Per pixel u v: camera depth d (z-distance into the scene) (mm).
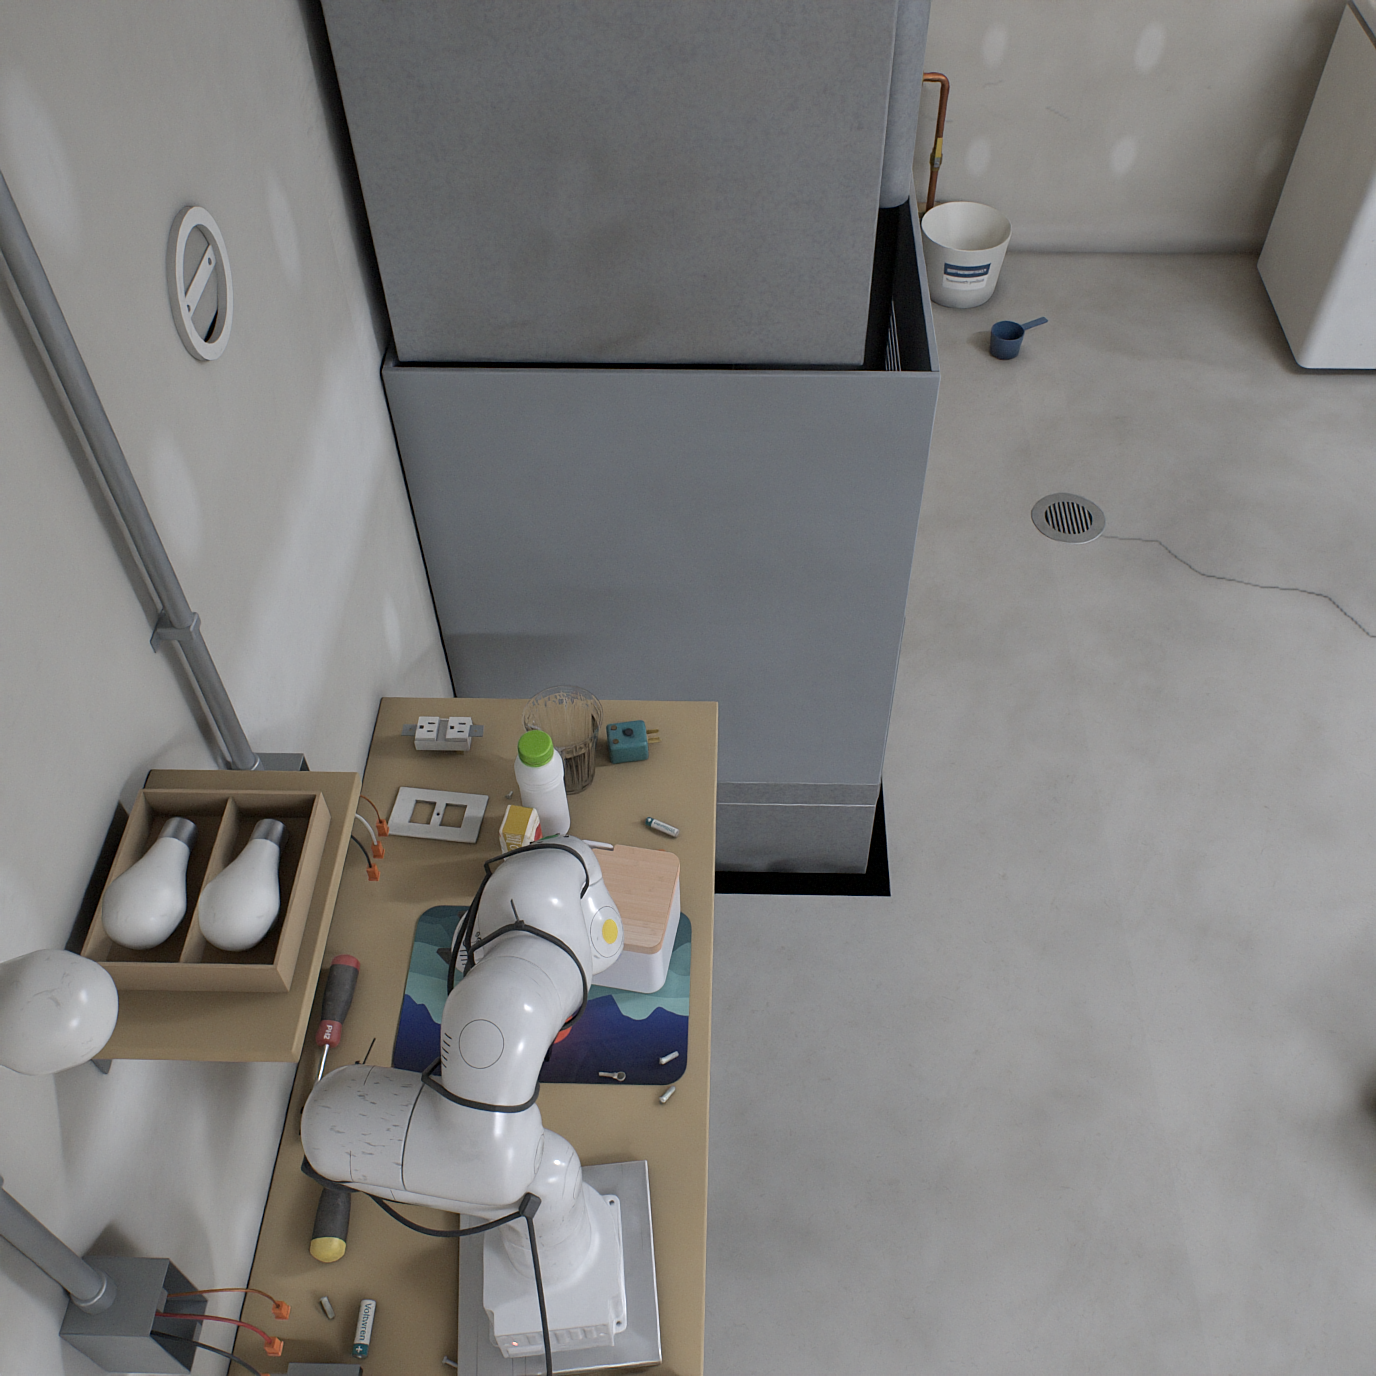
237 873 973
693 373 1778
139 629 1082
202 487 1205
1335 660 3032
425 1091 957
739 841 2609
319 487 1543
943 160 3858
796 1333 2146
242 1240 1329
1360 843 2723
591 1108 1453
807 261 1668
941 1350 2129
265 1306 1328
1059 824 2758
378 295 1784
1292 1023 2476
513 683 2265
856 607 2105
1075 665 3029
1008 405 3611
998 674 3014
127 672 1061
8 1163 895
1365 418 3566
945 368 3715
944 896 2652
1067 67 3648
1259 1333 2141
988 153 3839
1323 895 2647
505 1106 927
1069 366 3716
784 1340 2140
